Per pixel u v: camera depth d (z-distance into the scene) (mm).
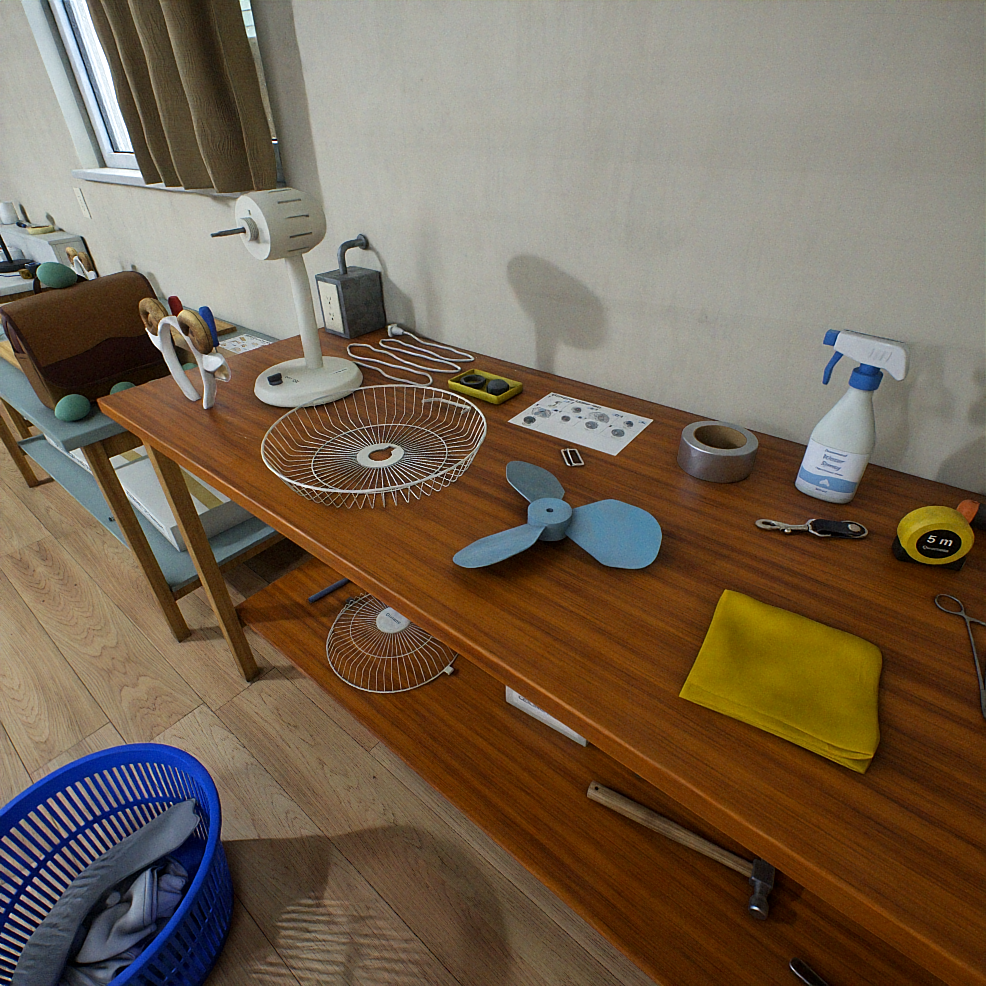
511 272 1140
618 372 1084
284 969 1070
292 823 1289
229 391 1143
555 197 1007
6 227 2799
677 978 858
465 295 1246
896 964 866
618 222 954
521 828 1042
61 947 980
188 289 2111
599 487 825
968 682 537
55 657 1704
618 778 1115
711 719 511
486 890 1170
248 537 1843
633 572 673
